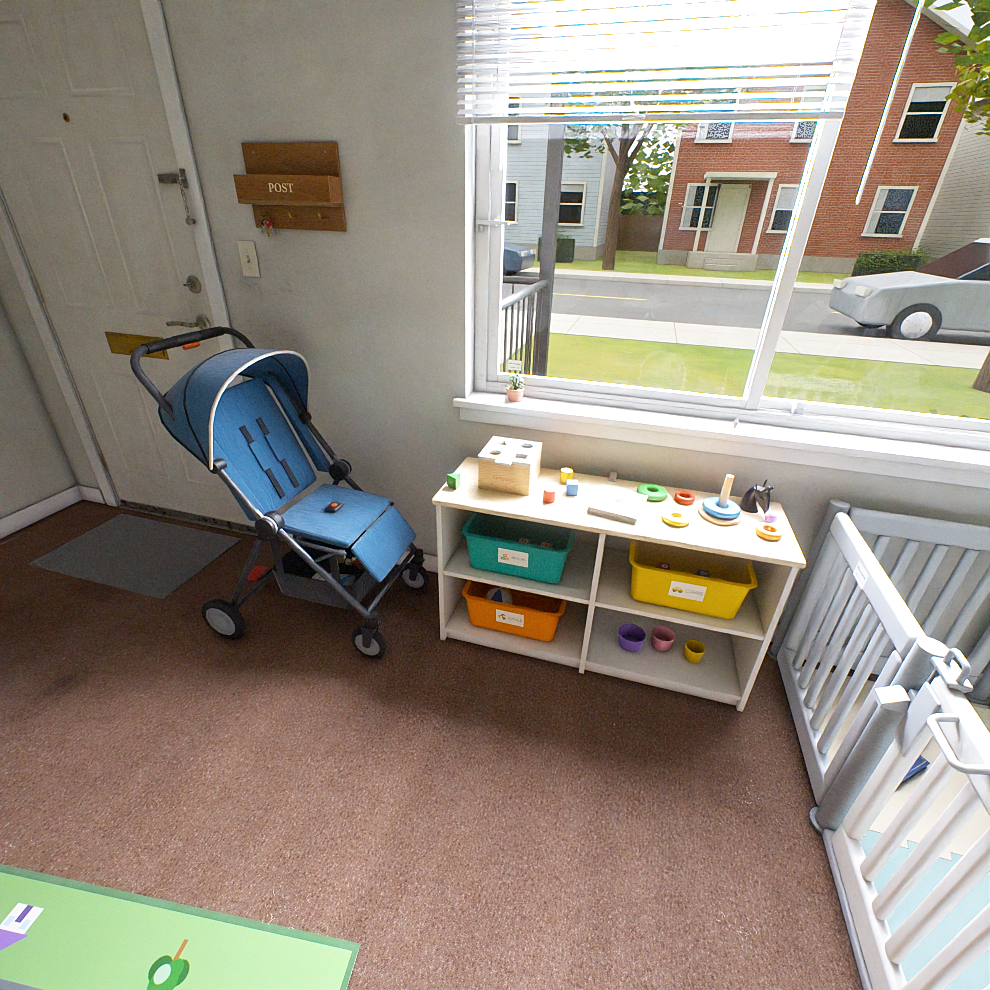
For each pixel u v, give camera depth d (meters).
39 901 1.114
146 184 1.758
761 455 1.582
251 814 1.292
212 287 1.849
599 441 1.722
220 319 1.902
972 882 0.821
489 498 1.568
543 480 1.687
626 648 1.736
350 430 1.988
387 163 1.508
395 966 1.039
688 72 1.205
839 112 1.154
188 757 1.422
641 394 1.712
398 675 1.697
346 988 1.005
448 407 1.823
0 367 2.225
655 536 1.404
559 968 1.044
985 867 0.799
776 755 1.479
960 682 0.916
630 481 1.699
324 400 1.957
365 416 1.939
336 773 1.393
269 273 1.777
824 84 1.143
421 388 1.818
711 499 1.527
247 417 1.682
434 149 1.457
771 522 1.473
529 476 1.553
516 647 1.760
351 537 1.630
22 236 2.008
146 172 1.739
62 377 2.274
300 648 1.789
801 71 1.142
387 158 1.502
